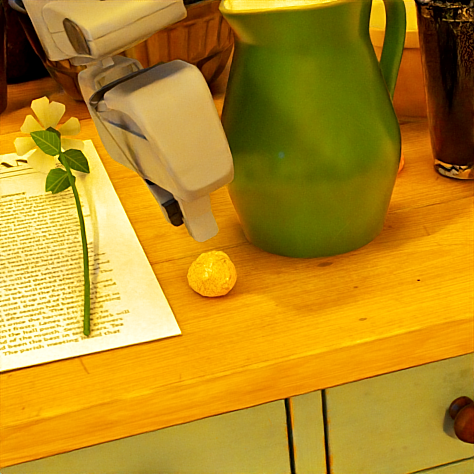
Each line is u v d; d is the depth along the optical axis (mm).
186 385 779
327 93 856
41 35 796
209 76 1254
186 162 749
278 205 885
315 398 855
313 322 831
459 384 888
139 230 987
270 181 876
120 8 735
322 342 806
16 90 1339
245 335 823
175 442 835
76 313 863
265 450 860
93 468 824
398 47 958
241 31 851
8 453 761
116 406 770
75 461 818
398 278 877
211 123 752
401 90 1122
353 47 862
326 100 857
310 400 855
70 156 1074
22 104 1295
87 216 1010
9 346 829
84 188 1064
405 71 1099
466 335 829
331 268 899
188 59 1209
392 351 816
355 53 864
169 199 886
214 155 754
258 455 860
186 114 747
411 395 879
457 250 908
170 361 802
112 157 919
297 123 859
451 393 889
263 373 793
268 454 862
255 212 903
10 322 858
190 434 836
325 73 854
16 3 1264
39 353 819
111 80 860
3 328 852
